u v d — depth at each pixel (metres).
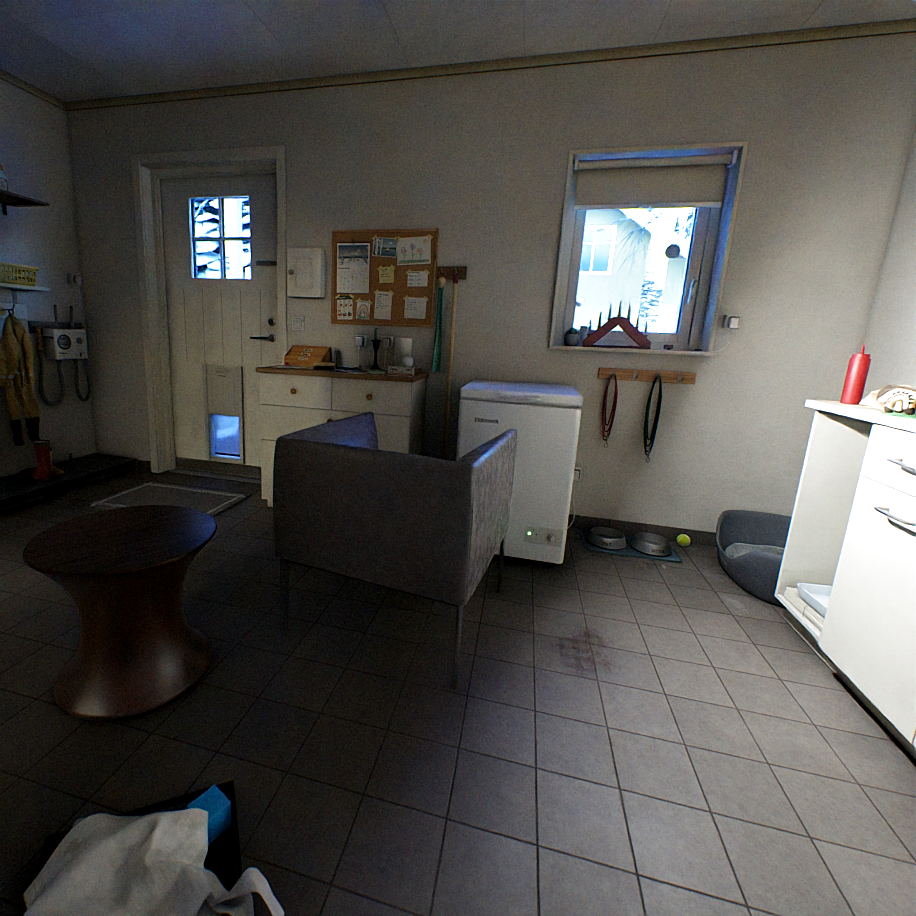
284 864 0.984
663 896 0.956
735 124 2.290
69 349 3.252
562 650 1.707
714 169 2.382
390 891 0.945
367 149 2.749
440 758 1.248
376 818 1.086
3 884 0.929
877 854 1.054
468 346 2.810
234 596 1.961
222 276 3.270
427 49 2.422
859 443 1.785
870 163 2.189
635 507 2.737
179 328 3.420
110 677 1.349
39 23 2.345
